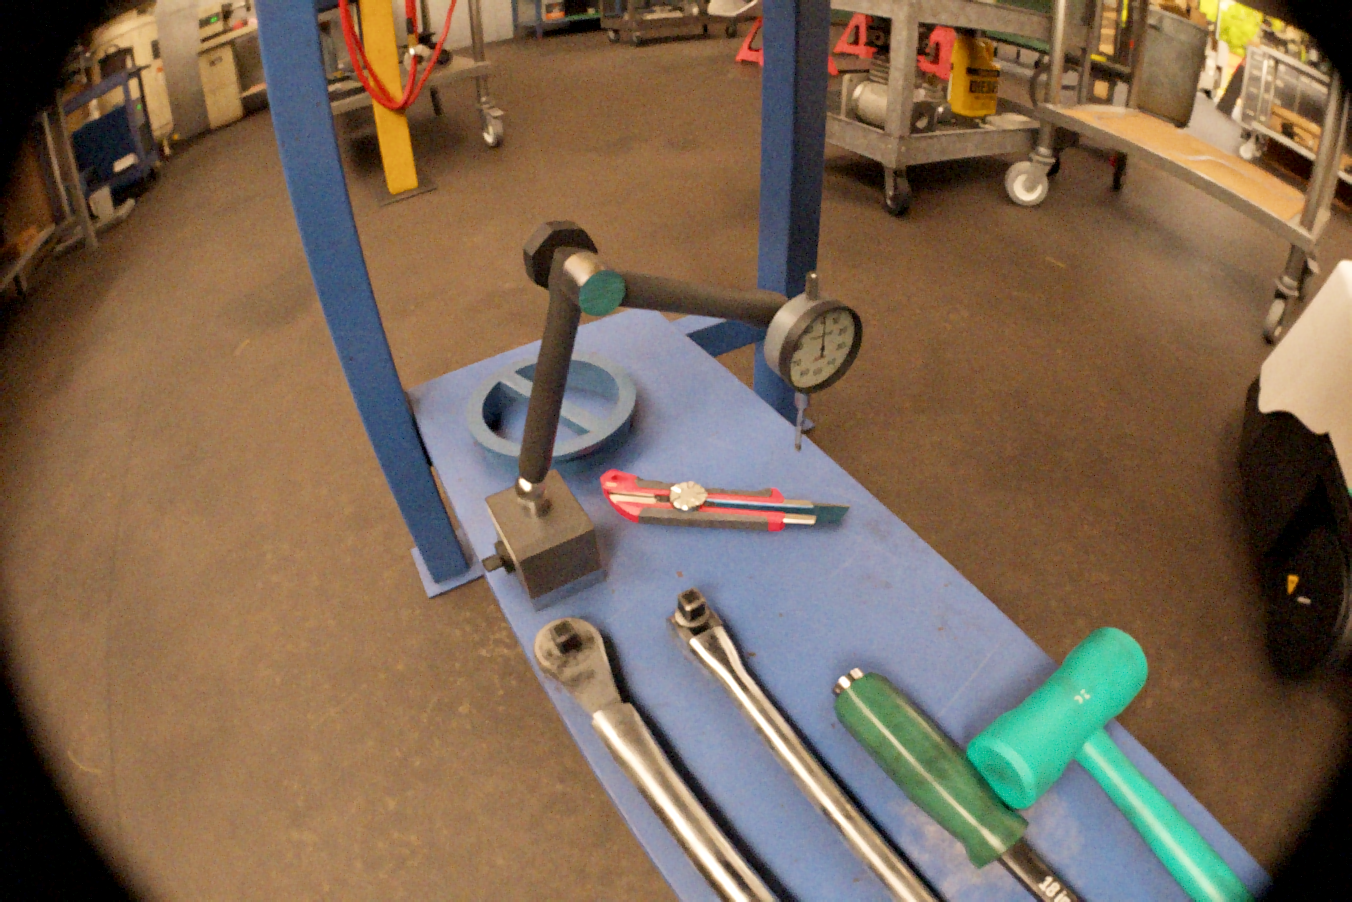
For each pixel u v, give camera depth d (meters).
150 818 0.407
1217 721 0.489
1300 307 1.251
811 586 0.416
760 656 0.378
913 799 0.288
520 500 0.387
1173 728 0.498
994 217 1.480
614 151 1.858
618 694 0.342
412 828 0.468
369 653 0.609
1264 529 0.590
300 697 0.559
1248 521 0.699
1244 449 0.701
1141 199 1.756
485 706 0.572
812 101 0.590
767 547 0.442
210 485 0.797
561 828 0.482
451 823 0.476
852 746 0.330
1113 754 0.273
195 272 1.445
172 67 3.524
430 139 2.193
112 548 0.687
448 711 0.565
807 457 0.509
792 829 0.294
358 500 0.780
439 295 1.189
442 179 1.764
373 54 1.396
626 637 0.390
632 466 0.505
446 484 0.491
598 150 1.875
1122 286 1.228
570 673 0.351
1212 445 0.826
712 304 0.344
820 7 0.527
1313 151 2.397
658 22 3.862
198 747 0.489
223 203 1.961
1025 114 1.818
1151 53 2.686
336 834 0.450
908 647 0.377
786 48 0.554
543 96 2.643
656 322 0.662
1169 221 1.620
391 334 1.088
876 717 0.306
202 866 0.386
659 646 0.385
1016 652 0.367
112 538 0.702
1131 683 0.294
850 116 1.584
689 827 0.277
